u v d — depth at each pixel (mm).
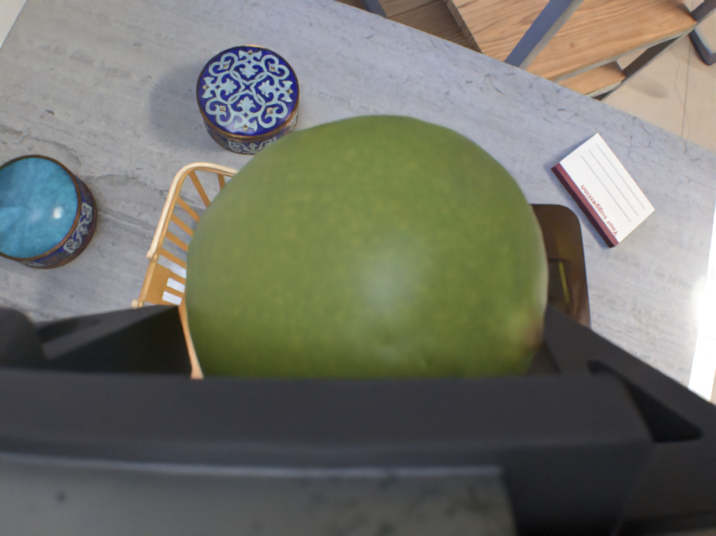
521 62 656
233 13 454
